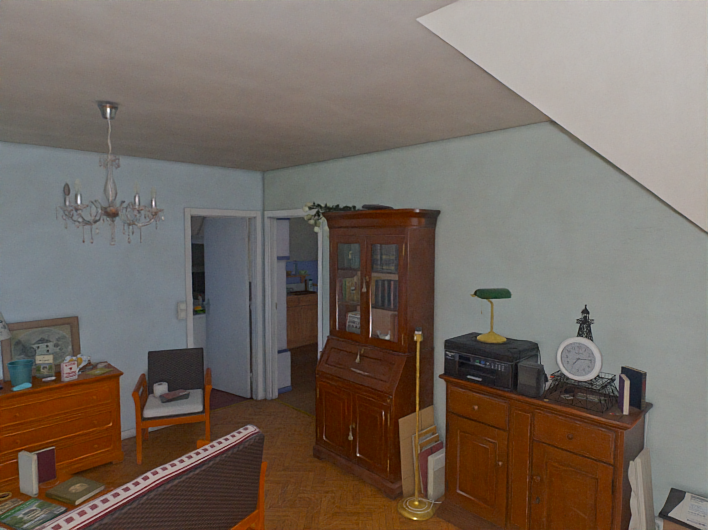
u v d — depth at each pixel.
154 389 3.959
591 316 2.658
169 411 3.725
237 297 5.158
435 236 3.419
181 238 4.416
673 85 1.232
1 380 3.458
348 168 4.056
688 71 1.189
